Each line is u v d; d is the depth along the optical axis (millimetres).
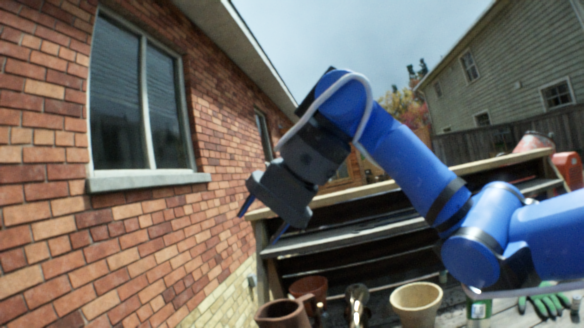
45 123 539
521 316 431
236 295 1958
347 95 278
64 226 619
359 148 368
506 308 487
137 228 1063
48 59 496
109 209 890
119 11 935
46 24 424
